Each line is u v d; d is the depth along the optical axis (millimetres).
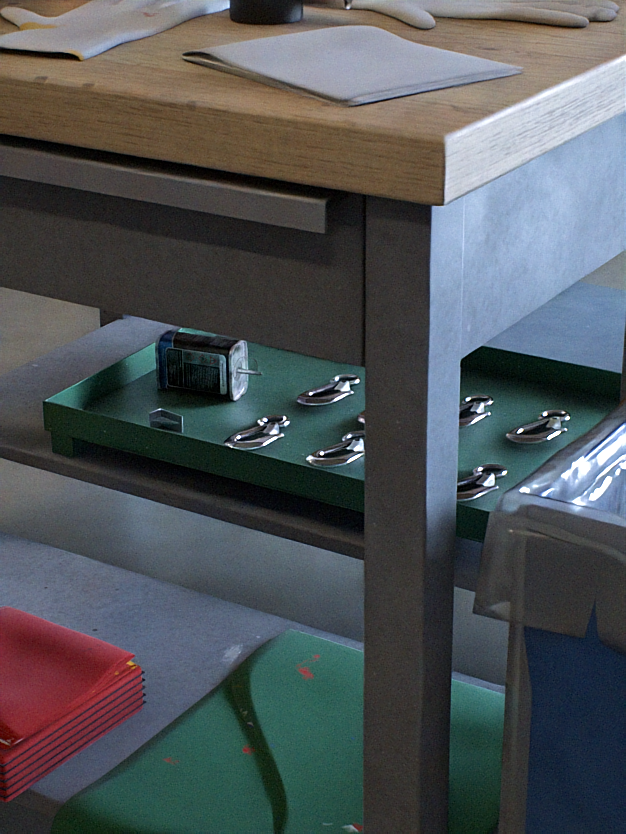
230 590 2310
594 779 1168
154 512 2520
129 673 1654
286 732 1633
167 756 1606
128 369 2334
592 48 1225
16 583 1913
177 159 1116
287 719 1653
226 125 1087
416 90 1103
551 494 1147
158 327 2628
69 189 1212
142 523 2488
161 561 2385
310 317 1140
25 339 3152
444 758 1235
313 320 1139
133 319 2660
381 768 1221
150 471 2170
